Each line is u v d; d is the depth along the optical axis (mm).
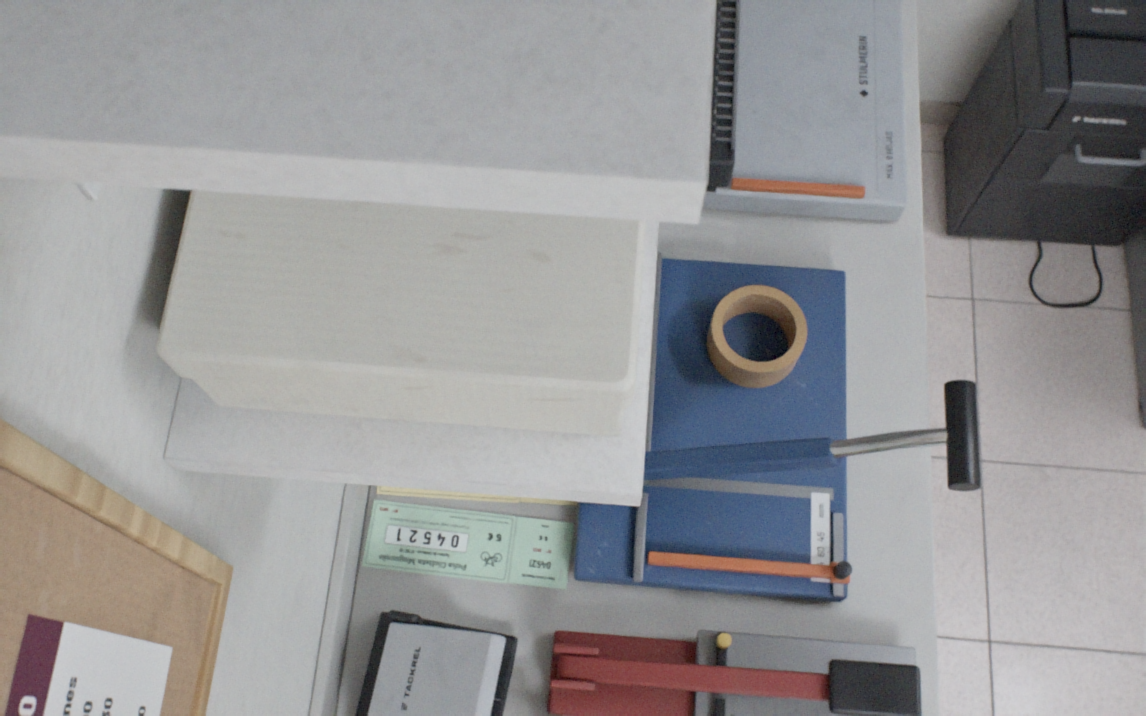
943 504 2086
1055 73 1802
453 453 660
